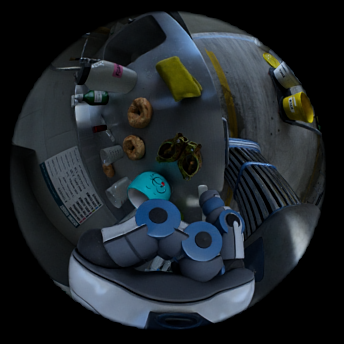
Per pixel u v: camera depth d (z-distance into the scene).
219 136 0.175
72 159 0.311
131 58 0.279
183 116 0.190
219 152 0.191
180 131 0.210
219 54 0.313
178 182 0.280
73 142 0.309
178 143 0.181
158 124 0.225
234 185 0.510
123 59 0.242
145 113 0.197
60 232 0.168
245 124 0.669
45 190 0.148
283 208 0.084
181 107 0.181
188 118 0.188
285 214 0.064
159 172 0.296
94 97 0.189
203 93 0.144
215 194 0.080
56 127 0.186
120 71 0.115
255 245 0.106
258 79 0.275
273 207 0.132
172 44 0.078
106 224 0.486
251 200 0.268
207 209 0.072
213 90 0.131
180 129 0.208
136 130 0.263
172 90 0.137
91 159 0.415
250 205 0.278
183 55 0.099
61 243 0.113
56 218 0.177
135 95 0.207
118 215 0.574
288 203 0.091
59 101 0.138
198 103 0.161
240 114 0.649
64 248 0.108
